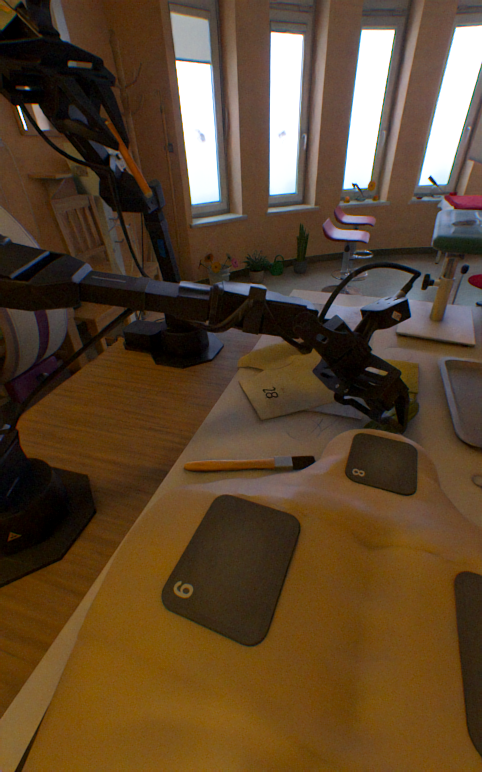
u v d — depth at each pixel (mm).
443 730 172
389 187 3893
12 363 1451
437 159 3953
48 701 277
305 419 542
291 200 3823
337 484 302
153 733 177
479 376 621
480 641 197
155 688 190
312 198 3774
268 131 3204
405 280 3575
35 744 195
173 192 2936
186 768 165
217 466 456
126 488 632
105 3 2458
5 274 319
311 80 3332
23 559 520
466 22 3345
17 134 2047
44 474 556
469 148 3871
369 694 188
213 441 507
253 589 221
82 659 211
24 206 2146
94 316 1870
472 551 242
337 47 3112
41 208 2252
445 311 830
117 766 170
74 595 485
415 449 335
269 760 165
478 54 3484
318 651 198
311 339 398
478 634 199
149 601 221
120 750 175
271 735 171
